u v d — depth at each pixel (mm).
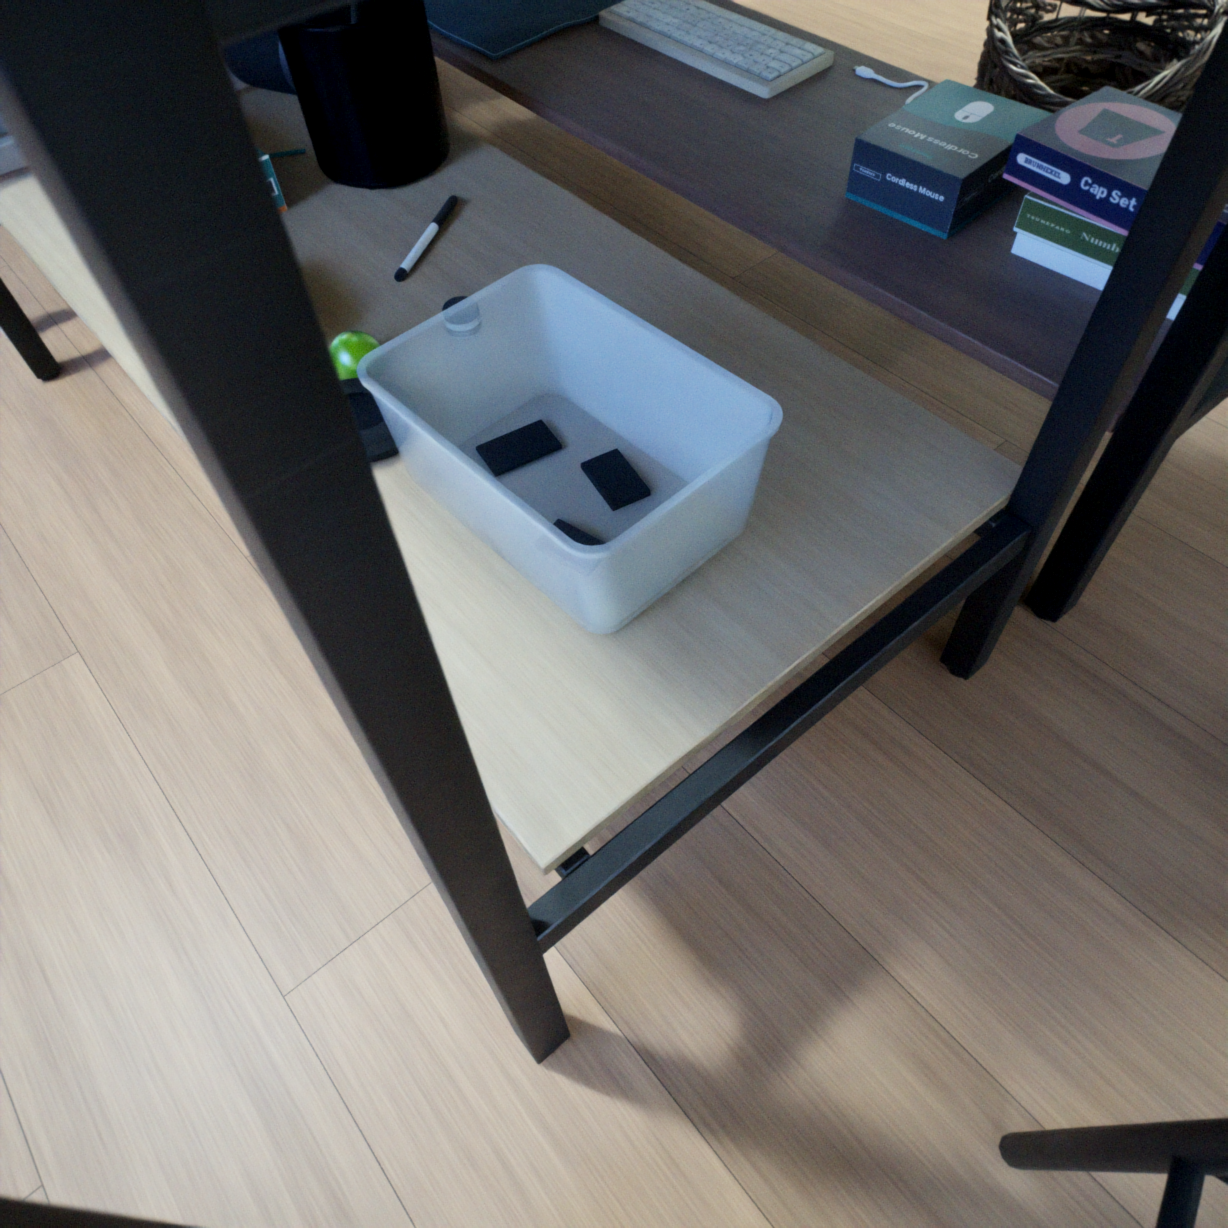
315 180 1048
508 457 753
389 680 283
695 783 598
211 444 194
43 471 1136
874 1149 666
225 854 825
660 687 624
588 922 771
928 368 1166
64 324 1315
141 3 142
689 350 837
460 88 1688
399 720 300
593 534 710
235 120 159
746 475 739
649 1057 708
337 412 209
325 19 893
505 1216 653
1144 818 801
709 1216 647
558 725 611
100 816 854
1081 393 618
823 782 836
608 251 937
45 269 965
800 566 680
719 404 791
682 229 1383
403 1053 719
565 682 630
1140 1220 636
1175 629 915
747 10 1228
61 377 1244
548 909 554
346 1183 670
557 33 1219
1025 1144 617
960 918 758
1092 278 838
